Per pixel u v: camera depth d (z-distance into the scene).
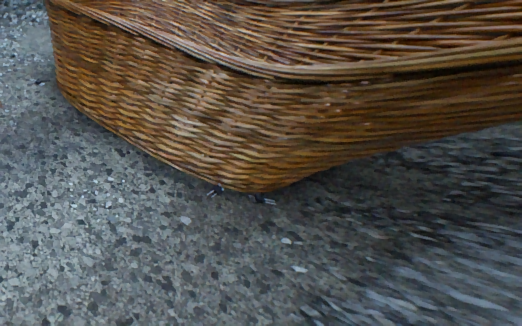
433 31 0.415
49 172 0.394
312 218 0.352
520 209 0.381
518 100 0.272
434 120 0.284
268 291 0.281
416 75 0.251
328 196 0.381
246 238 0.326
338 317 0.274
